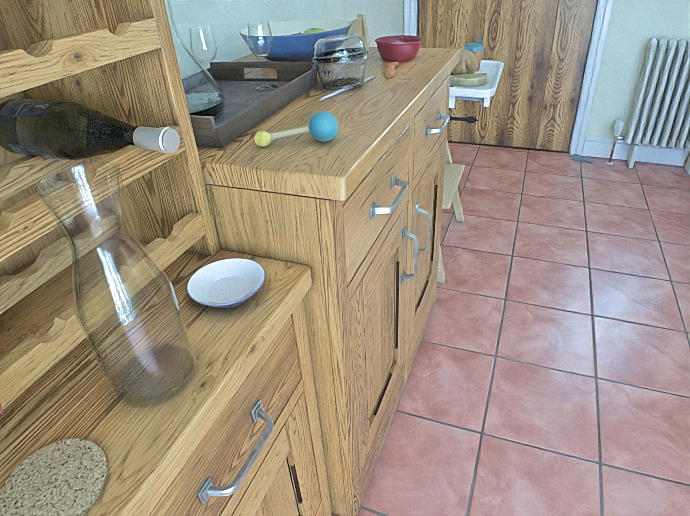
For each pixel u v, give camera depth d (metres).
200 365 0.549
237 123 0.754
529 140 2.988
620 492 1.132
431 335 1.646
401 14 2.809
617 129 2.648
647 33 2.440
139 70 0.602
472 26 2.752
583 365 1.488
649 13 2.388
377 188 0.835
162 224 0.748
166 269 0.722
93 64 0.485
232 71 1.075
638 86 2.538
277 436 0.748
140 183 0.716
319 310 0.760
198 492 0.549
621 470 1.181
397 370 1.297
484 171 2.770
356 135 0.741
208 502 0.576
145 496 0.426
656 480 1.149
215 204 0.719
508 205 2.406
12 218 0.432
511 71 2.807
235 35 1.338
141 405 0.503
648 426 1.283
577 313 1.696
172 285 0.686
